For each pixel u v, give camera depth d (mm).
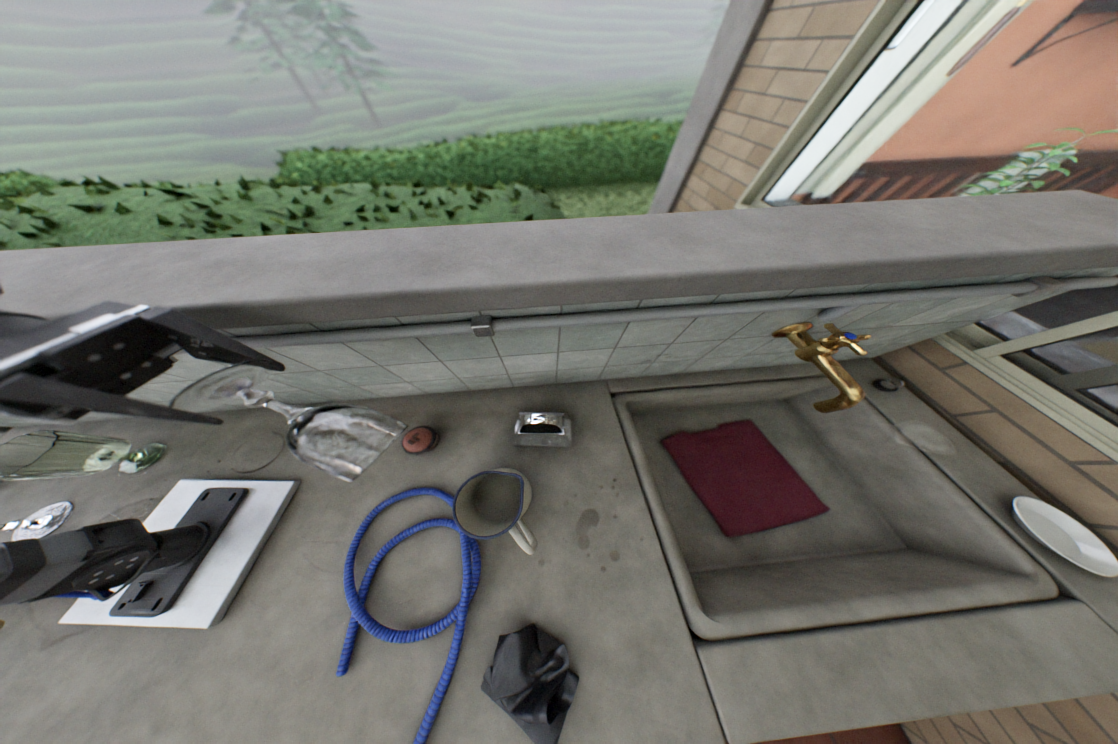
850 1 618
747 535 539
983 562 426
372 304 270
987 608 364
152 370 222
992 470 472
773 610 366
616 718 307
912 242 302
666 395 588
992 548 416
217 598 370
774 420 700
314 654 344
